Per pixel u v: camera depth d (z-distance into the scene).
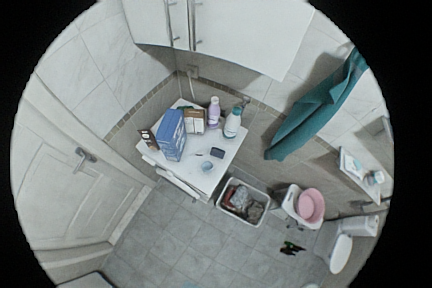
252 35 0.261
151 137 0.714
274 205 1.532
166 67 0.773
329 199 1.046
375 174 0.448
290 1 0.130
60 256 0.583
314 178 0.982
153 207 1.534
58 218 0.612
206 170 0.815
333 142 0.619
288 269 1.223
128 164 0.959
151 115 0.932
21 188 0.322
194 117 0.755
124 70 0.540
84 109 0.469
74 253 0.746
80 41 0.270
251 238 1.401
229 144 0.880
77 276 0.784
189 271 1.266
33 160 0.374
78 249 0.831
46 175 0.469
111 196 1.119
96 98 0.497
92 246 1.034
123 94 0.625
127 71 0.559
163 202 1.558
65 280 0.609
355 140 0.492
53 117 0.340
